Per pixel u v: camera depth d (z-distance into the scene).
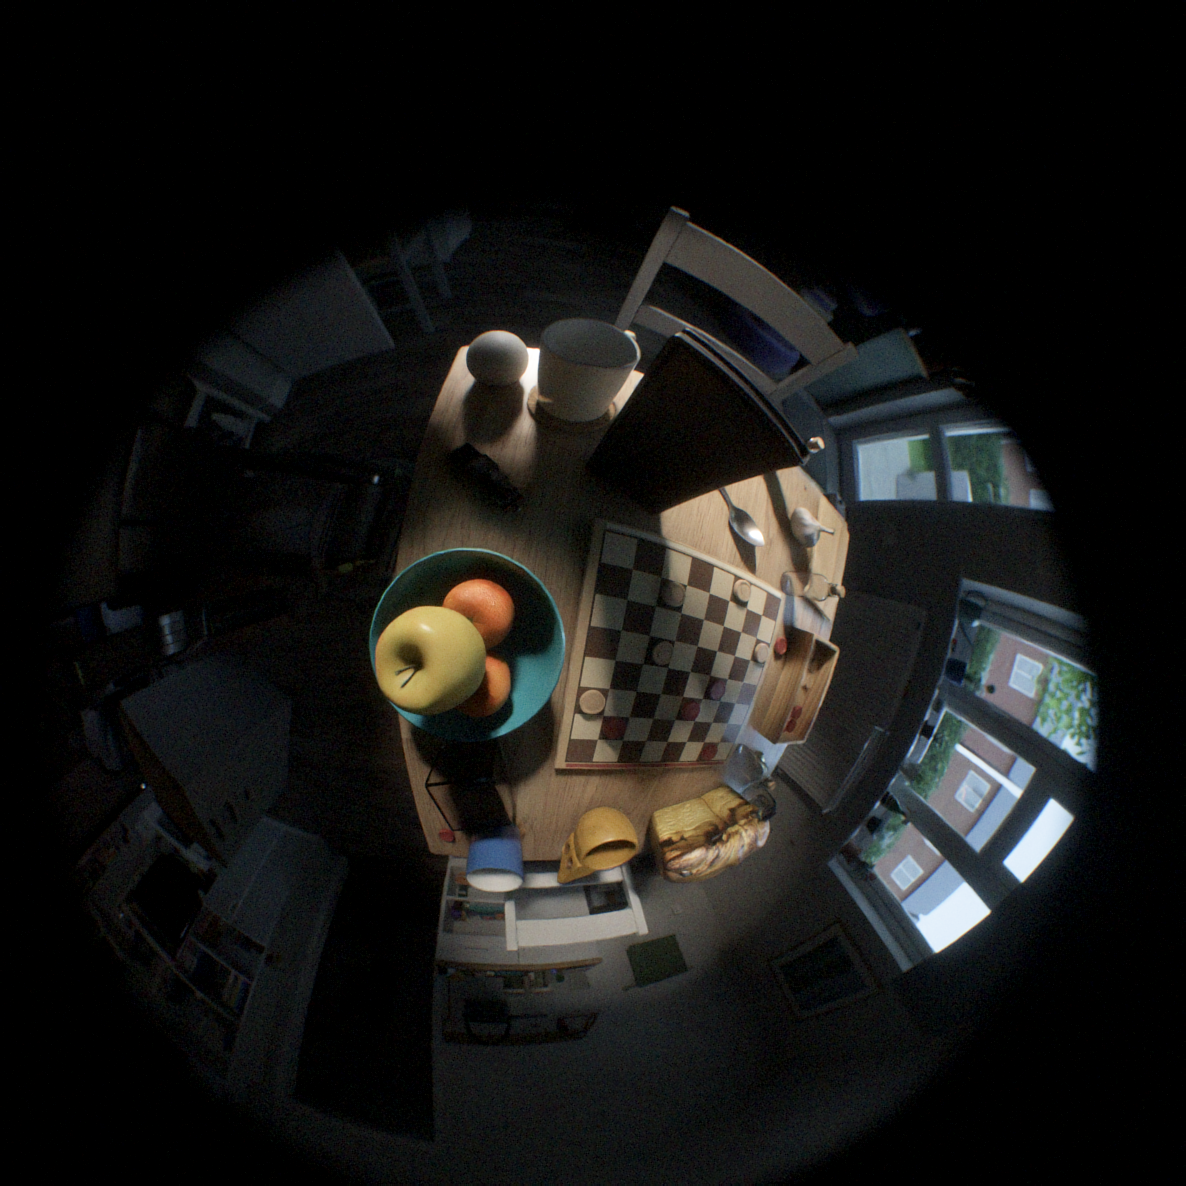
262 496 0.353
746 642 0.289
